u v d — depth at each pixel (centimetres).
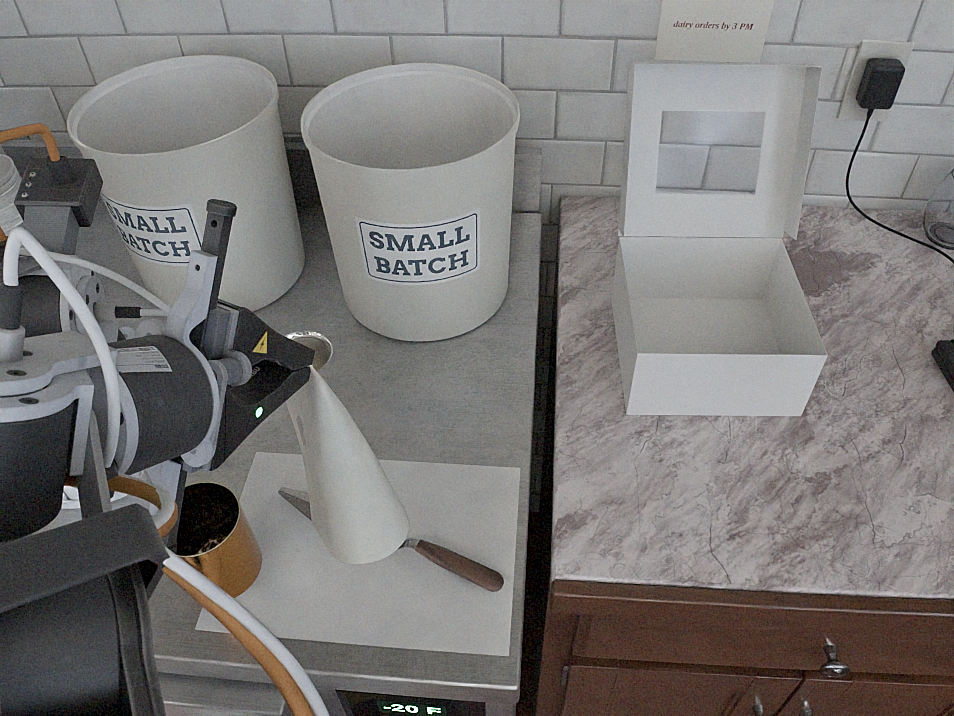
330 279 105.6
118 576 22.6
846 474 80.0
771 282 95.8
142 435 29.4
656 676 91.0
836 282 101.7
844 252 106.1
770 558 73.4
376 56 104.0
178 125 102.6
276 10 100.2
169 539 37.5
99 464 26.1
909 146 106.3
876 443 82.8
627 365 85.9
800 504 77.6
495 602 72.0
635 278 97.7
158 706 20.4
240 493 81.2
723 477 80.2
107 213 118.1
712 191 115.0
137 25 103.1
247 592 73.1
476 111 95.1
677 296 99.7
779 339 92.8
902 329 95.1
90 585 21.8
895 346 93.1
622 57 101.1
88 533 21.5
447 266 87.8
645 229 92.6
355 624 70.7
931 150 106.4
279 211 95.9
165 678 72.2
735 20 95.7
